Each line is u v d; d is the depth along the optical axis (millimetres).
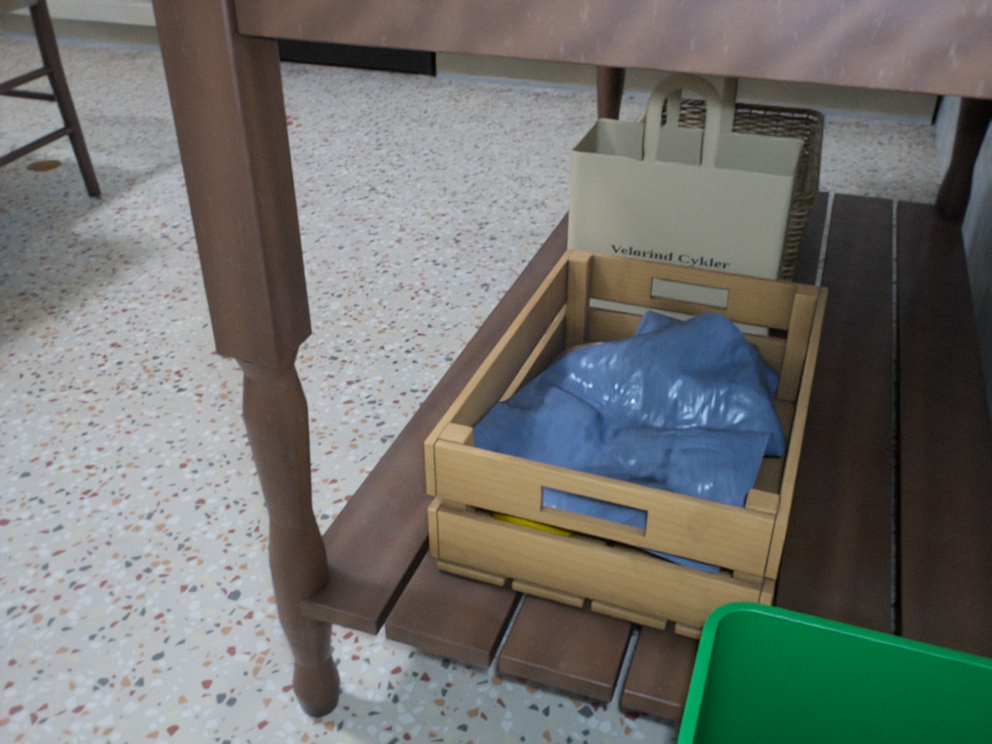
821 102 2629
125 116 2644
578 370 1025
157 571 1121
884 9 462
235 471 1283
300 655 898
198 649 1020
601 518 835
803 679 624
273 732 931
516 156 2355
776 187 1046
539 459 923
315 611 850
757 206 1065
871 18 466
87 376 1489
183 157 641
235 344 712
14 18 3415
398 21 549
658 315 1100
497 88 2874
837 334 1254
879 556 896
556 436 941
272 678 987
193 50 596
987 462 1019
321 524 1192
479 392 891
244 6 578
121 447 1330
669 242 1123
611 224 1136
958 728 600
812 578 872
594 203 1130
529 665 789
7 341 1583
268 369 724
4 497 1238
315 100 2771
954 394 1131
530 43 529
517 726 936
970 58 460
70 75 3014
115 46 3326
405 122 2591
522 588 851
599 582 812
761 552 734
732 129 1589
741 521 726
